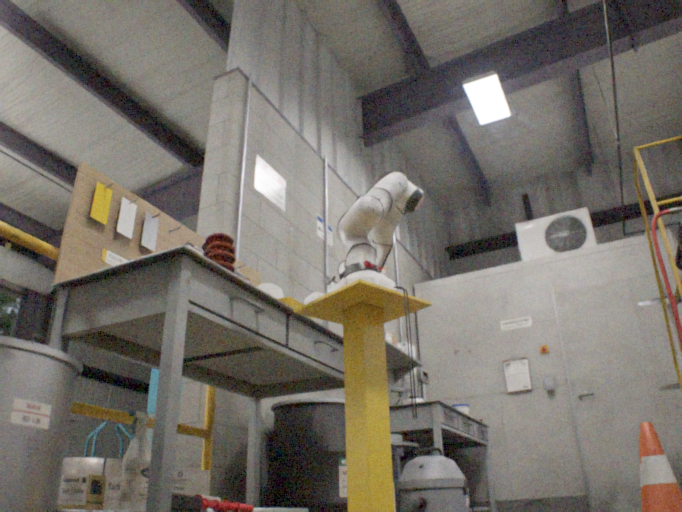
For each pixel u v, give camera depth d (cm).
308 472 254.5
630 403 442.8
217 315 165.1
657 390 436.7
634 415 437.7
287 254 359.6
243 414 278.8
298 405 270.3
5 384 105.5
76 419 131.5
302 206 395.3
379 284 178.5
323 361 217.1
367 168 576.6
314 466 255.5
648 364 447.7
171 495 129.0
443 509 246.7
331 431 264.1
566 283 514.0
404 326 538.9
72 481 153.1
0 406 103.5
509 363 508.2
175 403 138.0
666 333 450.2
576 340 484.2
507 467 474.0
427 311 571.5
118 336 186.5
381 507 155.3
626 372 453.7
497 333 527.2
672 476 182.6
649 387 440.5
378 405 169.2
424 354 554.2
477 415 505.0
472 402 512.1
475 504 473.8
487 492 473.4
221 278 169.2
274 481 265.7
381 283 179.0
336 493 251.8
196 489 174.7
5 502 98.5
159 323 174.3
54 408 113.9
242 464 268.2
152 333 183.6
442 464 259.3
